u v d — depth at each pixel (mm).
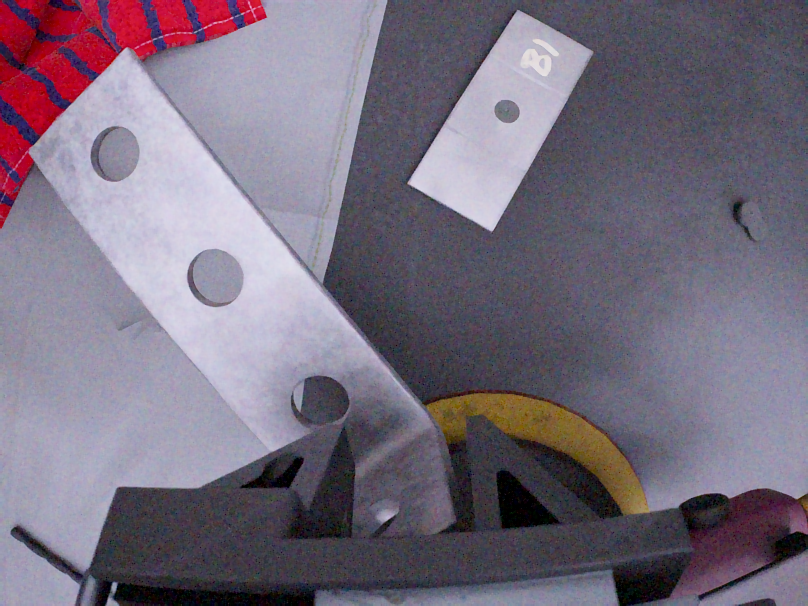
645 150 255
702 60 259
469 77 257
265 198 252
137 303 248
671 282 250
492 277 250
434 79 257
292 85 256
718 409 245
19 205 253
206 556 79
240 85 256
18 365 247
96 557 79
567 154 254
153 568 78
